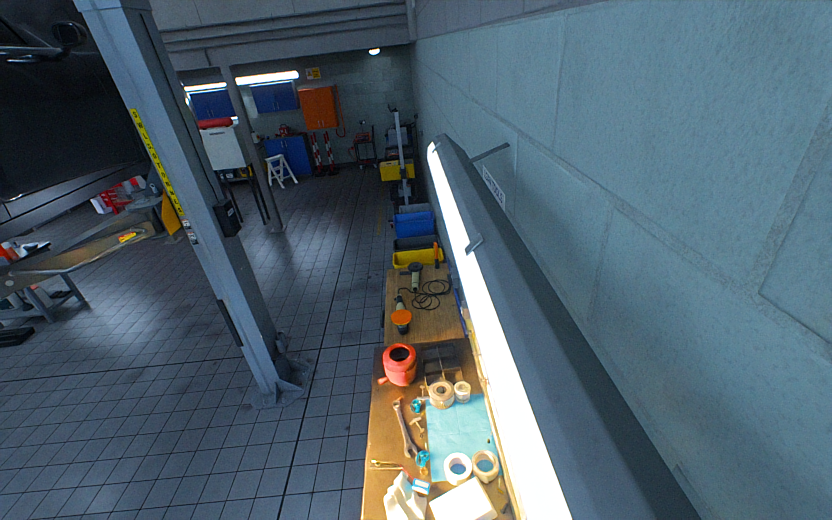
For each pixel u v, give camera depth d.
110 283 5.227
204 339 3.933
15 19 2.714
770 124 0.269
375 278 4.620
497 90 1.019
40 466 2.822
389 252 5.163
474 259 0.533
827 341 0.247
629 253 0.466
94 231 2.002
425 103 4.305
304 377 3.300
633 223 0.451
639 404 0.484
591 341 0.603
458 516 1.367
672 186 0.377
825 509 0.259
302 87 8.214
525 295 0.417
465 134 1.651
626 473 0.243
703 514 0.383
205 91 7.929
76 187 2.281
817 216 0.244
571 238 0.638
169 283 5.051
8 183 1.888
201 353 3.745
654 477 0.265
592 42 0.501
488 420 1.750
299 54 4.924
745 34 0.281
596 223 0.544
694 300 0.363
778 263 0.274
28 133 1.991
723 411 0.342
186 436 2.916
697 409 0.375
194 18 4.646
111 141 2.564
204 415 3.074
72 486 2.654
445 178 0.853
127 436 2.973
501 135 1.029
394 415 1.827
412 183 7.139
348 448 2.686
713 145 0.321
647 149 0.410
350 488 2.440
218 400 3.197
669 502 0.251
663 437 0.440
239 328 2.782
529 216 0.857
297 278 4.817
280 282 4.773
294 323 4.009
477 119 1.346
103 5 1.737
